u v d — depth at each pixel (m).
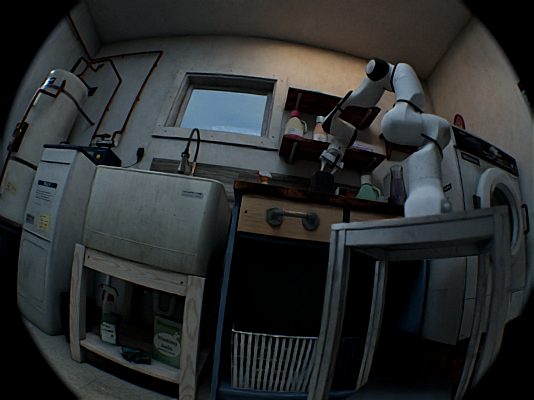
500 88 1.005
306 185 1.605
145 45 1.929
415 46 1.710
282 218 0.910
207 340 1.225
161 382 0.795
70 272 0.962
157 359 0.816
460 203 0.804
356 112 1.662
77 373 0.542
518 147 0.909
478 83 1.250
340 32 1.820
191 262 0.822
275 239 0.920
